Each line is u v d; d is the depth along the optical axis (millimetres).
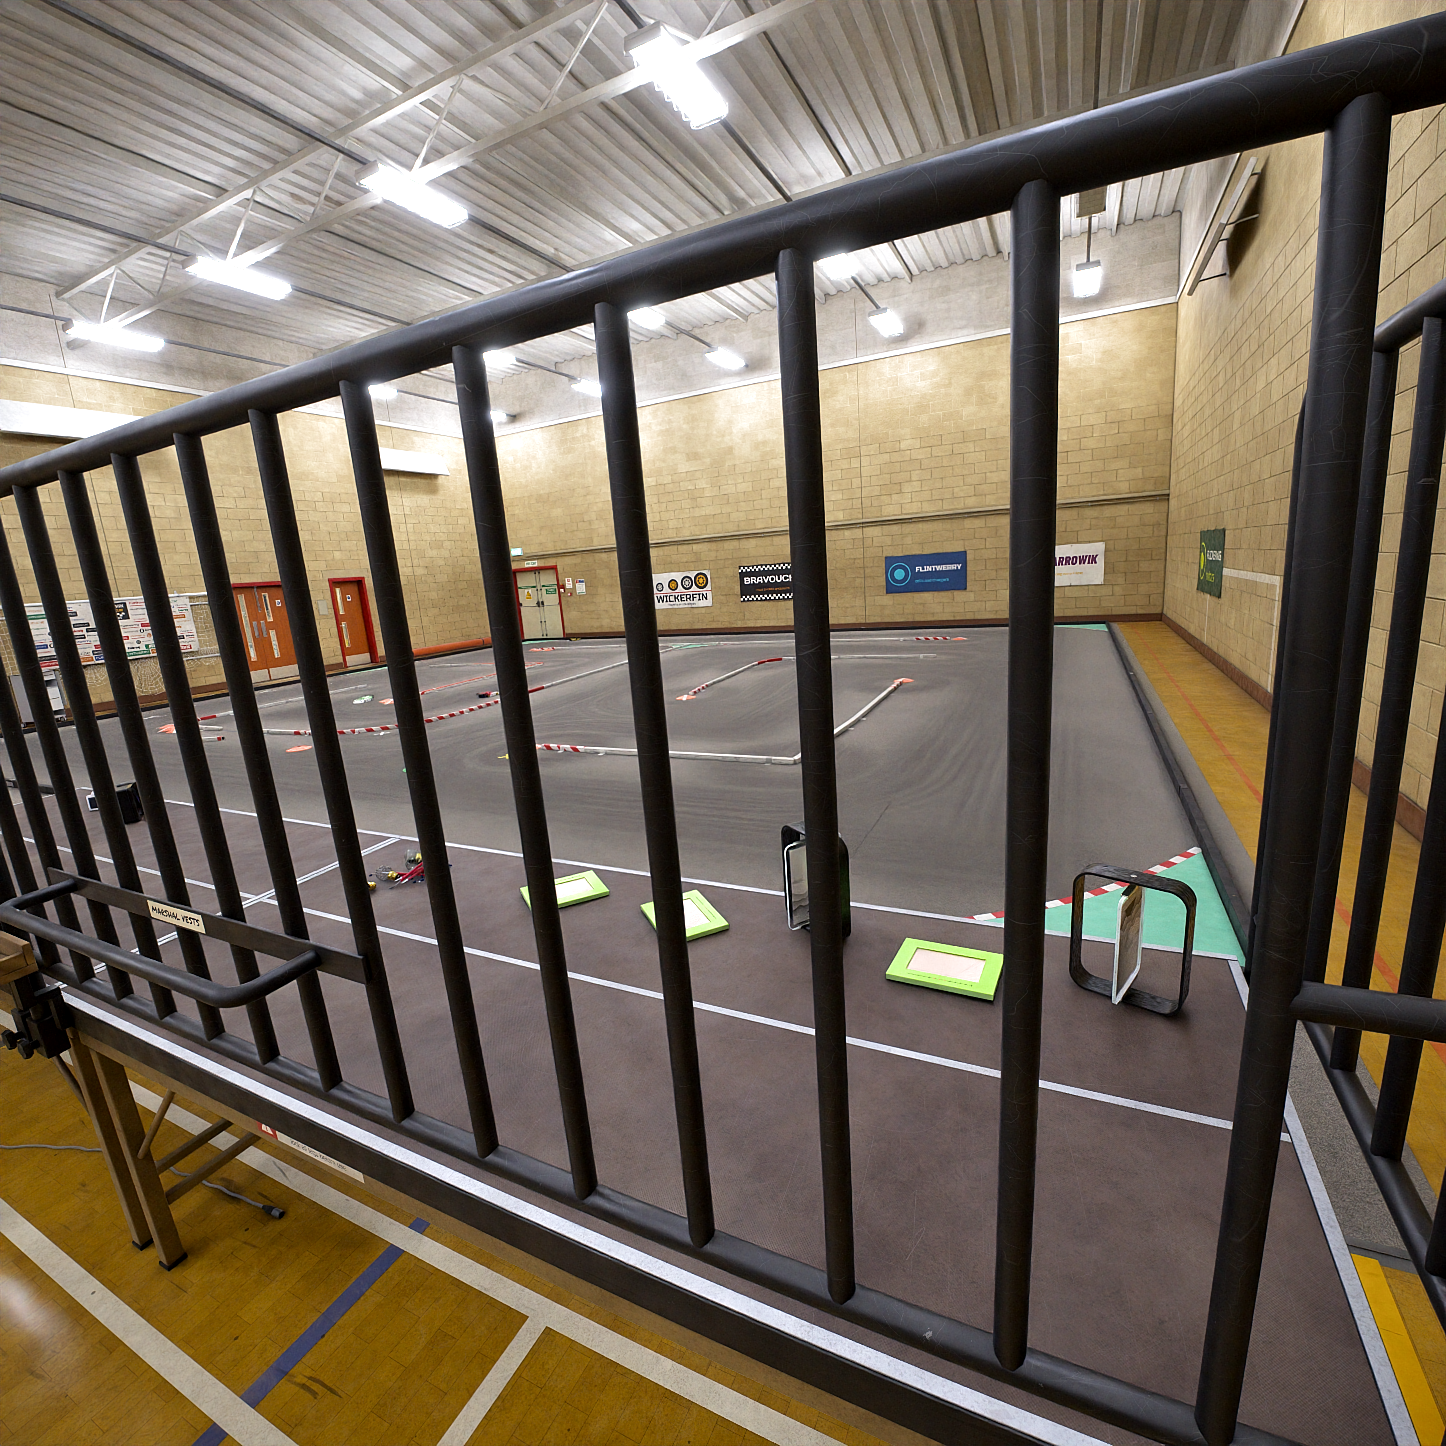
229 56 7144
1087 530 14130
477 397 611
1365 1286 1463
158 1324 1579
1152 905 3107
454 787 5864
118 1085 1614
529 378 19096
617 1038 1269
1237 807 4167
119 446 858
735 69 8022
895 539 15832
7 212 9462
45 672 11317
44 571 1039
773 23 6018
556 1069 761
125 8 6395
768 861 3918
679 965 655
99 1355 1513
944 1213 878
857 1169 954
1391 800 799
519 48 7120
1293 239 5876
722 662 12540
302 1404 1401
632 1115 1083
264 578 15057
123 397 12620
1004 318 13913
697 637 17720
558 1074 761
